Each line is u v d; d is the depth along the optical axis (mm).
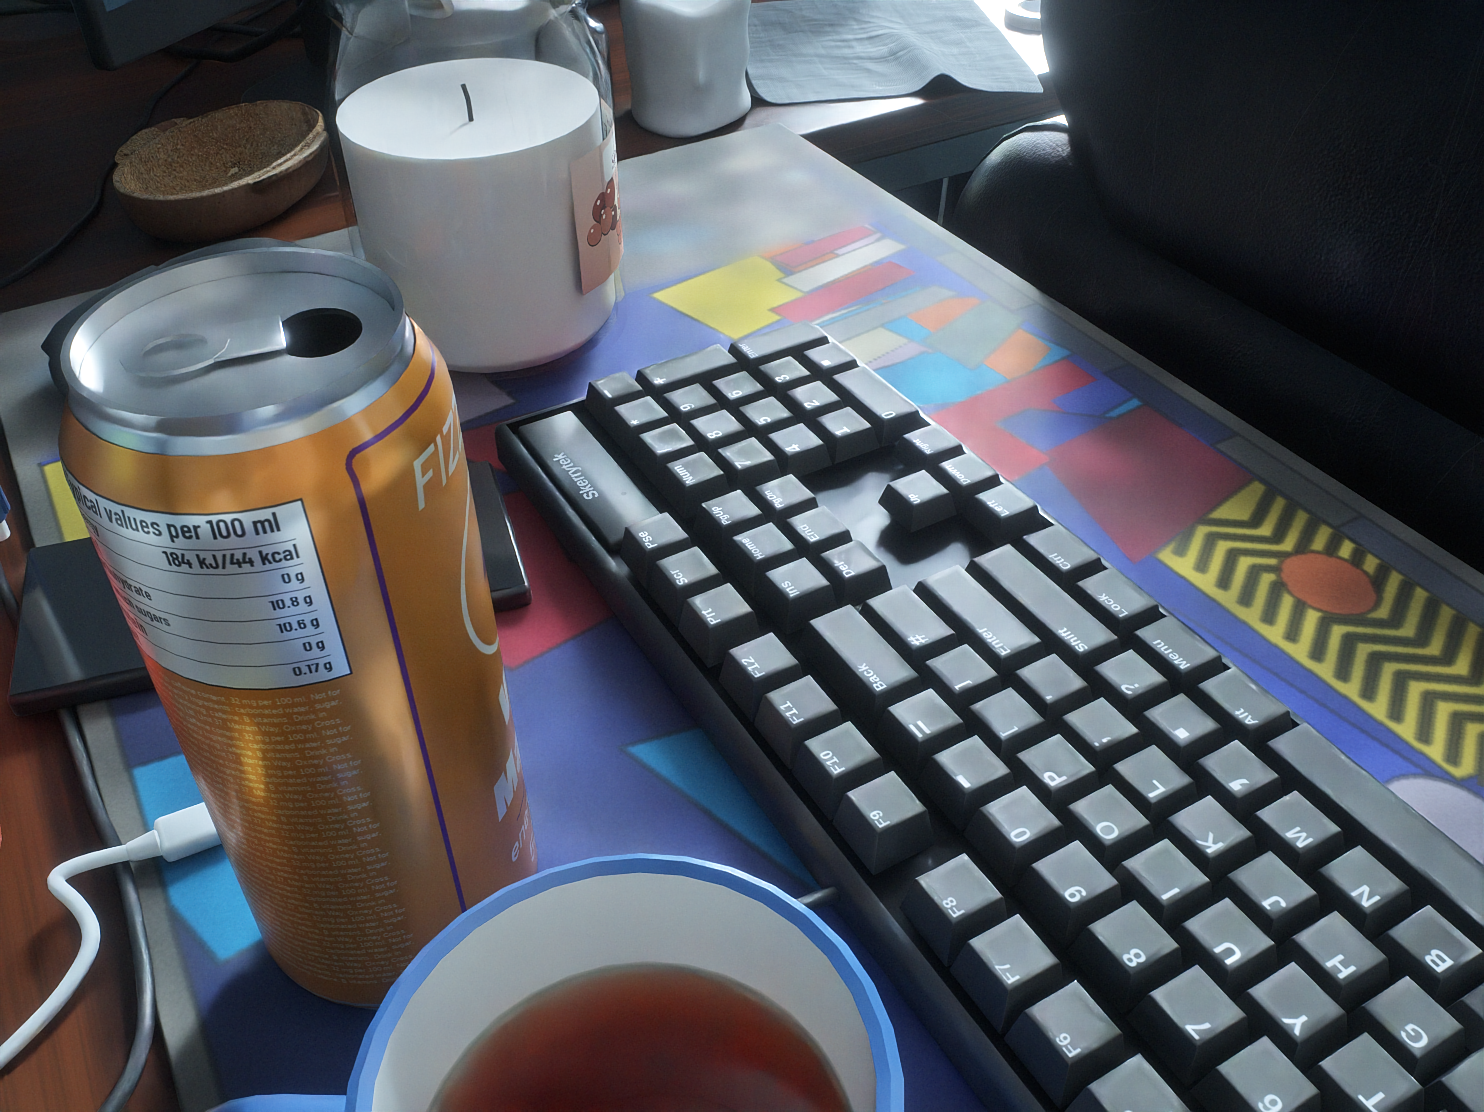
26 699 377
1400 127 440
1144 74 528
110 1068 302
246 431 203
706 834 346
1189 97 511
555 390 510
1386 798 318
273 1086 294
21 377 523
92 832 354
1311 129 468
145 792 360
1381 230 453
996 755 336
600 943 234
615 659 396
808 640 368
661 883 224
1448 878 301
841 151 773
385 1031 200
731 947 230
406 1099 209
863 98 792
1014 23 884
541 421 460
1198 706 349
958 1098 290
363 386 212
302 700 231
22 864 346
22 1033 304
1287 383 502
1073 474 463
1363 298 465
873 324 544
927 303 556
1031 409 495
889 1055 195
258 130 723
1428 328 447
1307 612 407
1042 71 821
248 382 214
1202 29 501
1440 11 423
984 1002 284
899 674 350
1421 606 409
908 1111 288
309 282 239
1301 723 347
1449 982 283
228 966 318
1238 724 339
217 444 203
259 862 265
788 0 933
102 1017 312
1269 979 280
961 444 433
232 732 238
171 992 313
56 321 556
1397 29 436
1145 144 533
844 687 356
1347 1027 281
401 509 221
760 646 357
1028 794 318
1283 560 426
